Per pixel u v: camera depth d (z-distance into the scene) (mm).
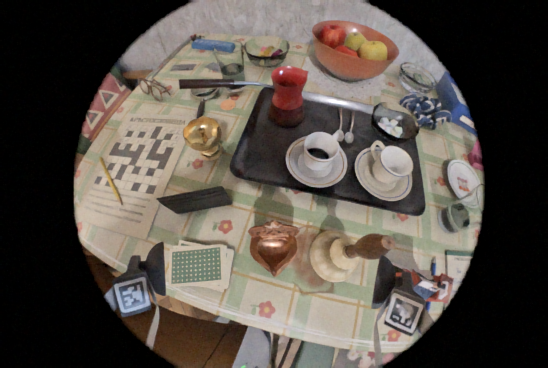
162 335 235
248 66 505
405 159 309
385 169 293
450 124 436
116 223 298
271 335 824
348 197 332
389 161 339
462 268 271
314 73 493
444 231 309
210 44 530
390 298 95
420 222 316
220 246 281
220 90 456
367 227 311
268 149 375
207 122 342
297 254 289
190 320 305
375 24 491
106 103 685
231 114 418
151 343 59
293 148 357
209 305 254
